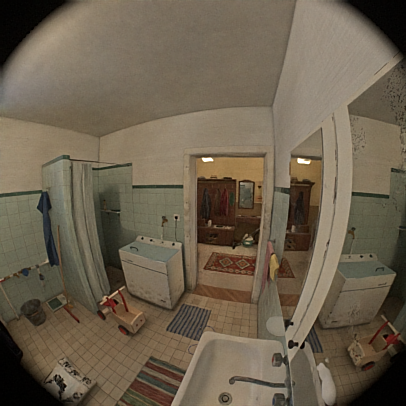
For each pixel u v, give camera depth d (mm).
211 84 1080
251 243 3674
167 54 697
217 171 3960
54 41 315
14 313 680
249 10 362
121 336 1107
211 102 1409
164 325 1371
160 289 1576
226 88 1134
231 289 2091
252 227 3883
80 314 1224
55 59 438
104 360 775
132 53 633
